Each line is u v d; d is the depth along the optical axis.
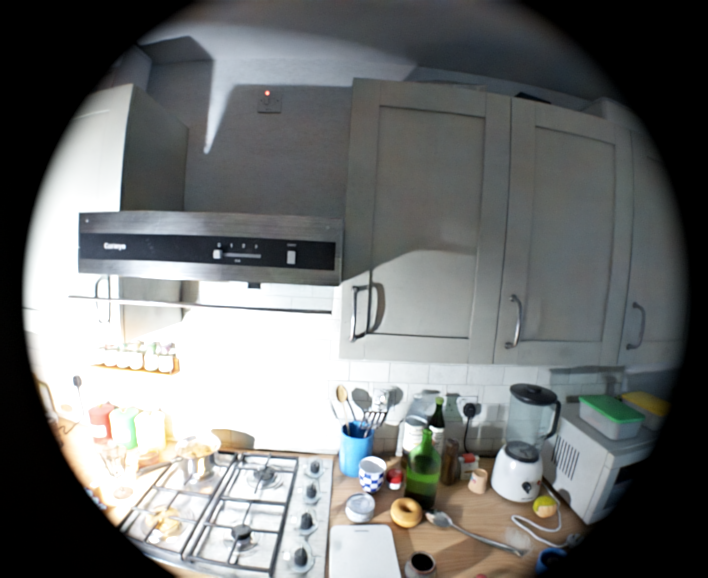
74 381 1.037
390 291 0.747
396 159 0.716
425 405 1.116
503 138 0.710
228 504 0.813
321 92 0.995
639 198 0.736
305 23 0.802
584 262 0.757
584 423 0.884
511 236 0.735
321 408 1.103
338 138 1.014
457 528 0.774
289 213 1.034
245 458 1.043
